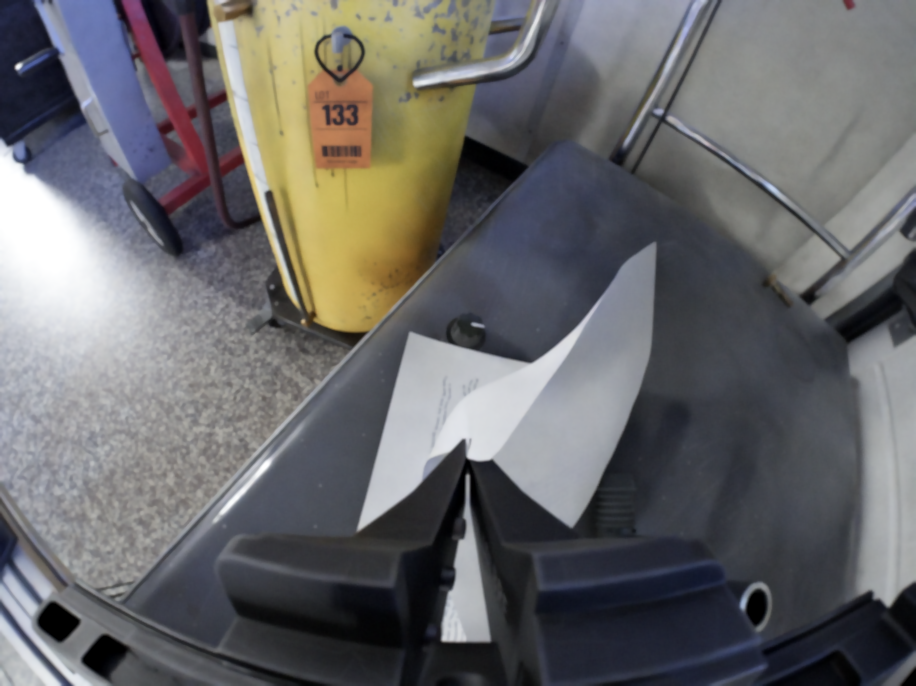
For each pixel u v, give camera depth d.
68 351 0.664
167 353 0.722
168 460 0.595
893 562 0.164
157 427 0.626
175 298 0.803
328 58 0.264
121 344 0.709
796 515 0.202
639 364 0.216
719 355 0.292
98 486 0.524
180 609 0.138
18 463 0.484
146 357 0.706
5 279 0.722
